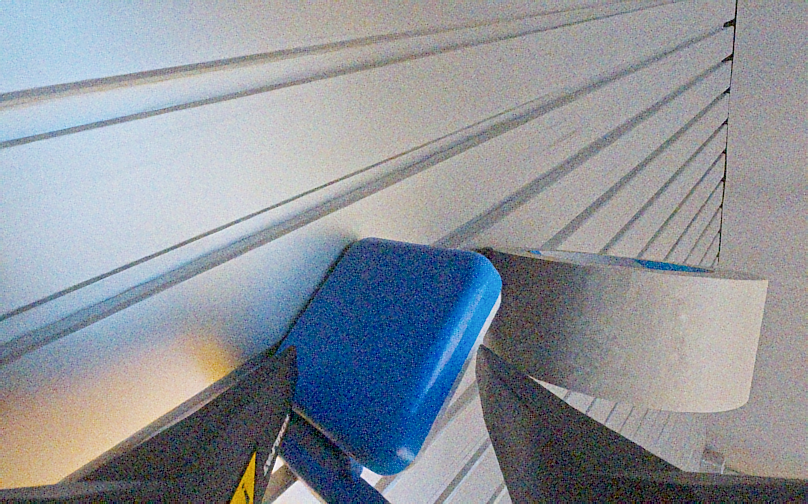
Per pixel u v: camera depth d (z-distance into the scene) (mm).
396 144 170
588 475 67
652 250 436
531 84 234
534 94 238
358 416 104
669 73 401
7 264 94
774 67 564
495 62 209
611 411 417
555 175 278
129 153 107
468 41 211
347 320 129
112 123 104
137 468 68
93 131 101
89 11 98
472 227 226
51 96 100
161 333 118
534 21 250
